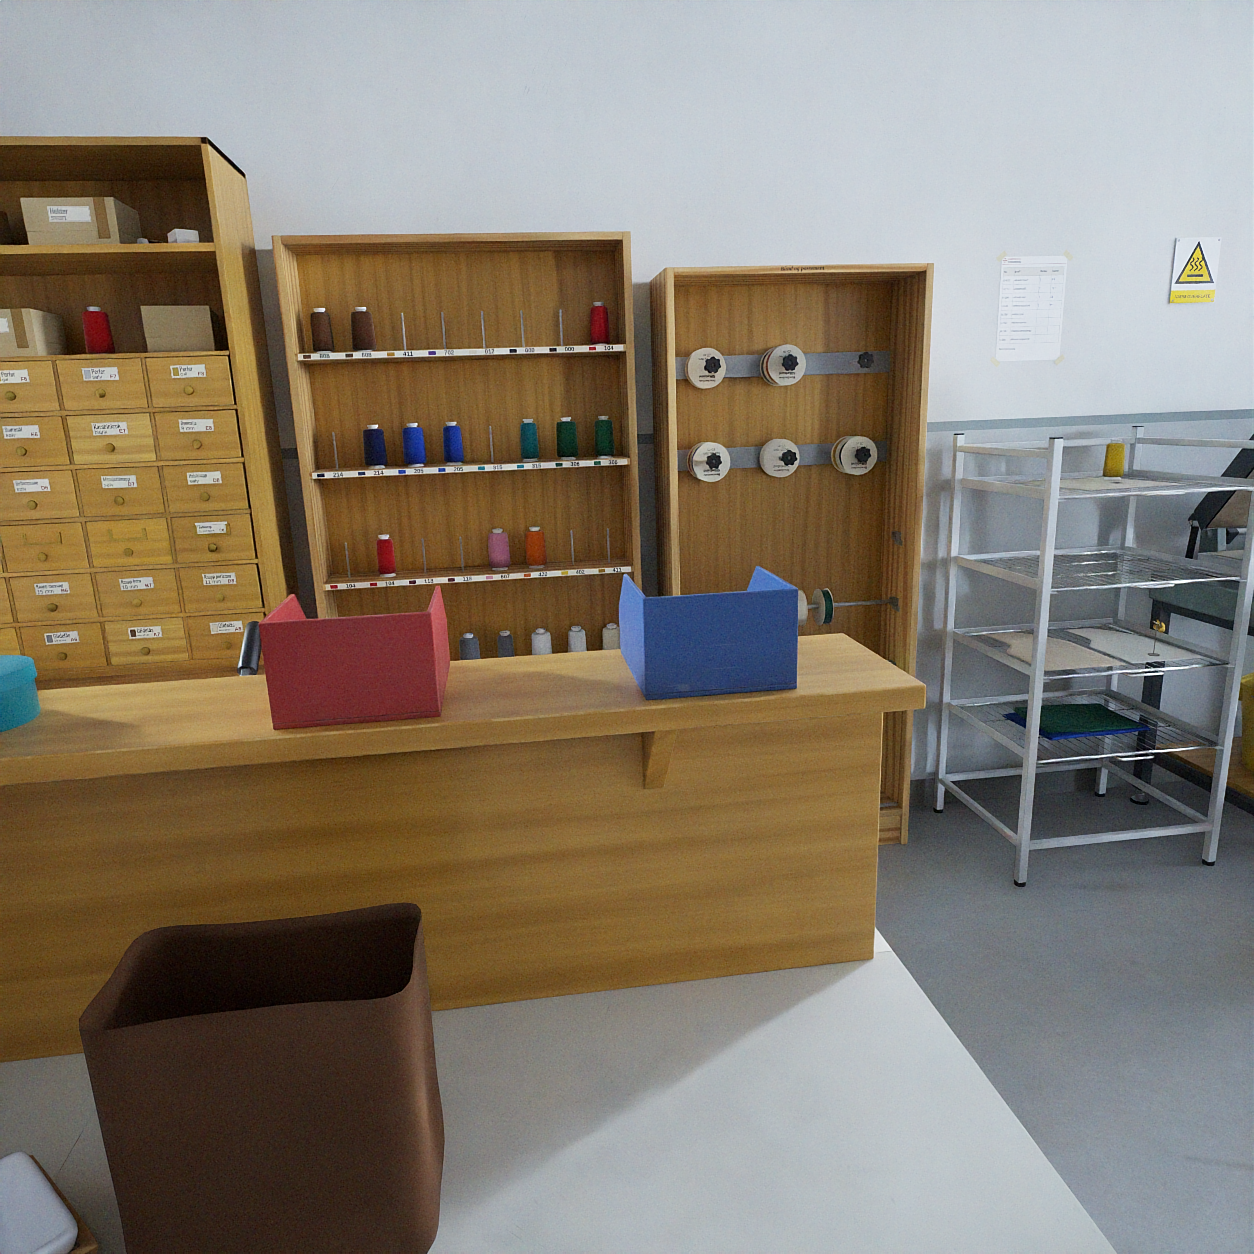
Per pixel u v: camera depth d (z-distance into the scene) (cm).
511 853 65.9
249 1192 45.3
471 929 66.9
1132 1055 184.1
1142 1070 180.0
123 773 54.0
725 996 68.7
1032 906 239.2
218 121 225.3
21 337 207.0
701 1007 67.6
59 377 205.2
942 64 245.7
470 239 224.0
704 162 243.3
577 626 259.9
